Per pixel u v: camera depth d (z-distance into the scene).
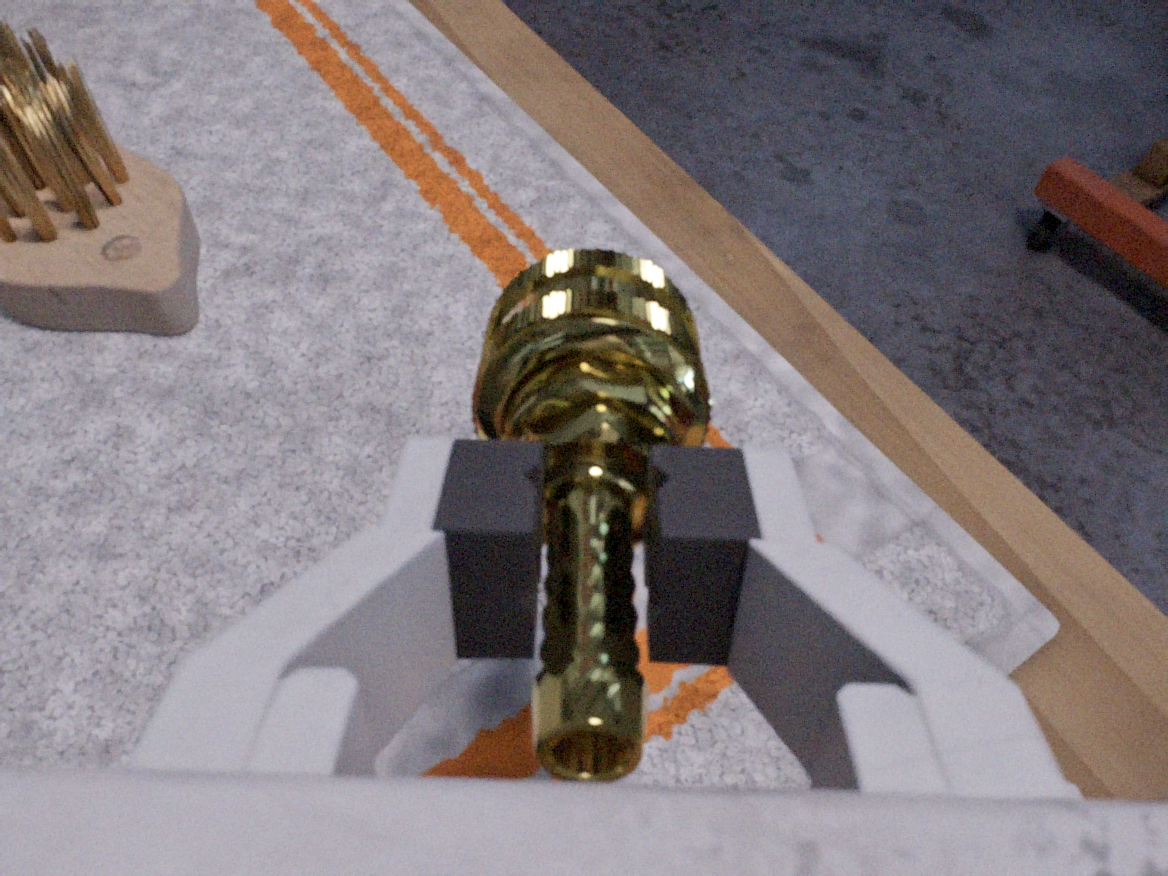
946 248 1.698
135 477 0.235
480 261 0.294
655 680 0.210
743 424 0.259
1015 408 1.459
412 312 0.278
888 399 0.273
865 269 1.647
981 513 0.249
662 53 2.067
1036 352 1.541
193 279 0.273
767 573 0.076
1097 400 1.481
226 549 0.224
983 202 1.794
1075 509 1.342
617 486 0.098
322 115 0.339
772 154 1.850
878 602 0.070
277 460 0.241
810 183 1.797
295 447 0.244
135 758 0.057
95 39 0.361
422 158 0.326
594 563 0.087
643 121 1.894
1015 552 0.242
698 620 0.084
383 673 0.076
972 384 1.486
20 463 0.235
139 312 0.258
